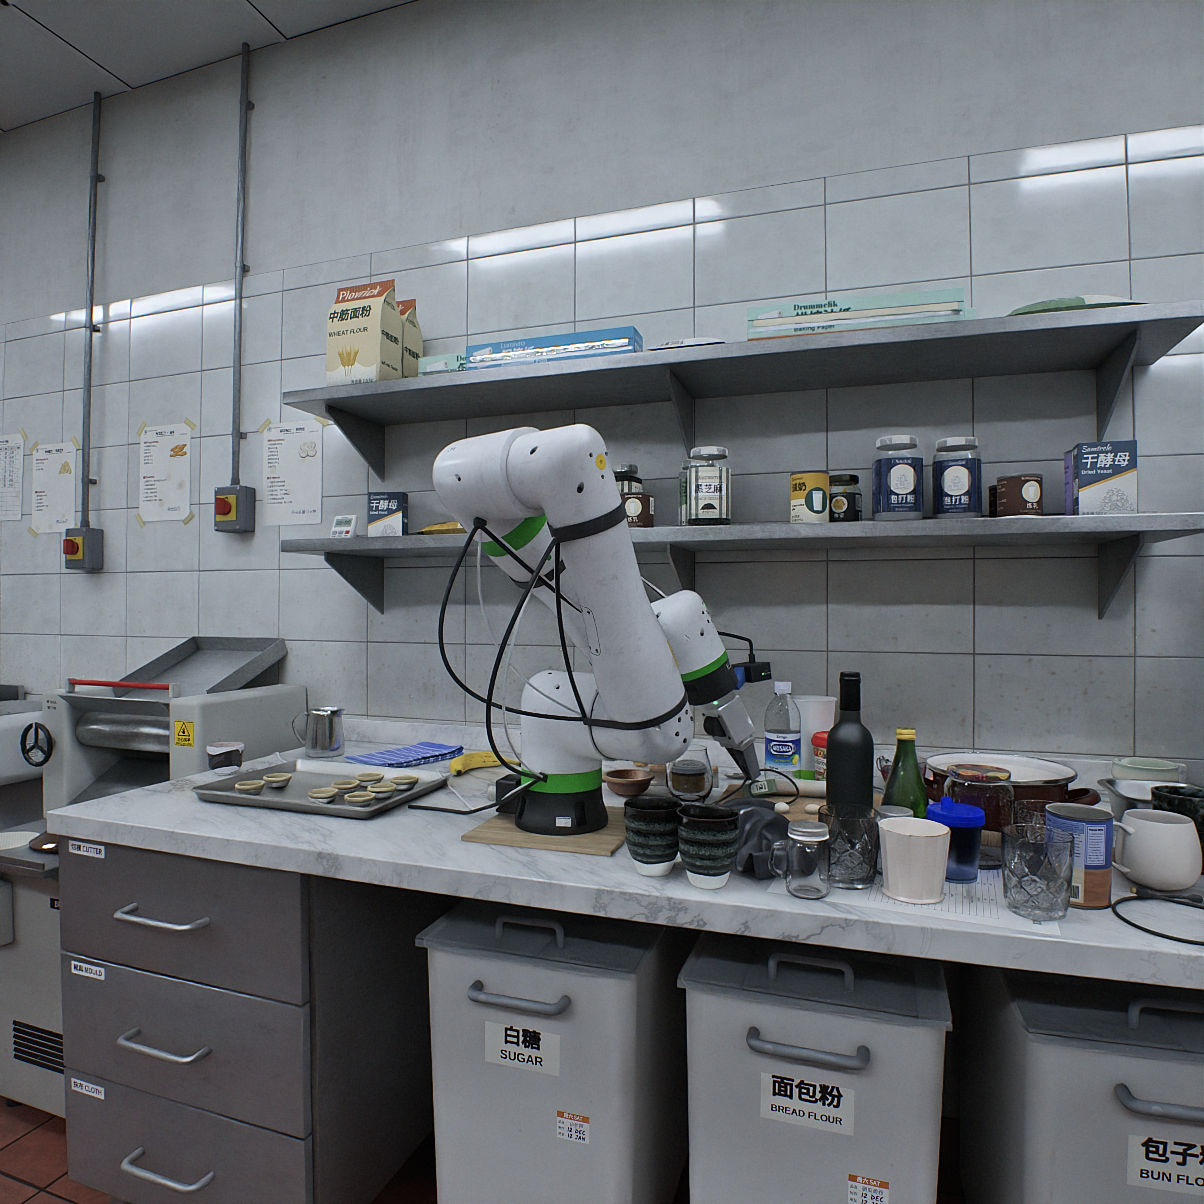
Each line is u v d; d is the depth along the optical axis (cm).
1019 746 157.3
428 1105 150.5
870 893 97.0
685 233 180.4
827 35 170.0
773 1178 99.6
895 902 93.9
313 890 119.1
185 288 229.8
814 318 146.1
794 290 172.3
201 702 175.0
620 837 118.5
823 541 150.1
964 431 161.0
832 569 169.5
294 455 215.8
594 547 99.9
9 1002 170.4
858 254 167.9
